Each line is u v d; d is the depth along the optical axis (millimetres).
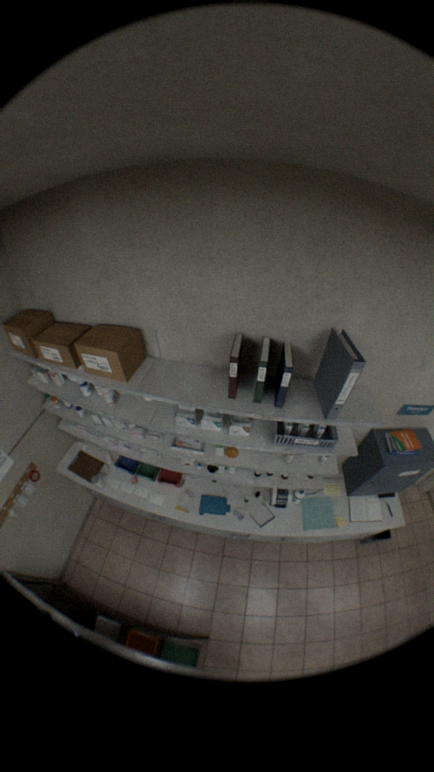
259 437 974
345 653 554
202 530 1505
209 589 1202
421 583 991
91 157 380
